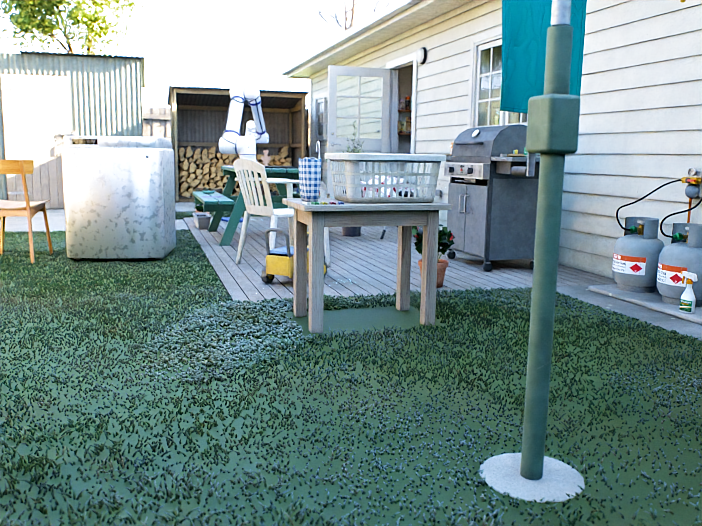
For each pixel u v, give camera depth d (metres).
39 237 6.380
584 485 1.705
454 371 2.622
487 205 4.858
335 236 6.978
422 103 7.902
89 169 4.932
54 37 13.606
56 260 5.089
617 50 4.621
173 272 4.689
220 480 1.710
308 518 1.537
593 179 4.927
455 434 2.022
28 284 4.082
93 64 9.591
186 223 8.062
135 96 9.843
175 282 4.302
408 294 3.642
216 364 2.623
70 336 2.993
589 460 1.855
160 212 5.084
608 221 4.783
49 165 9.602
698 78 3.933
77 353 2.769
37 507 1.556
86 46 13.711
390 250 5.998
